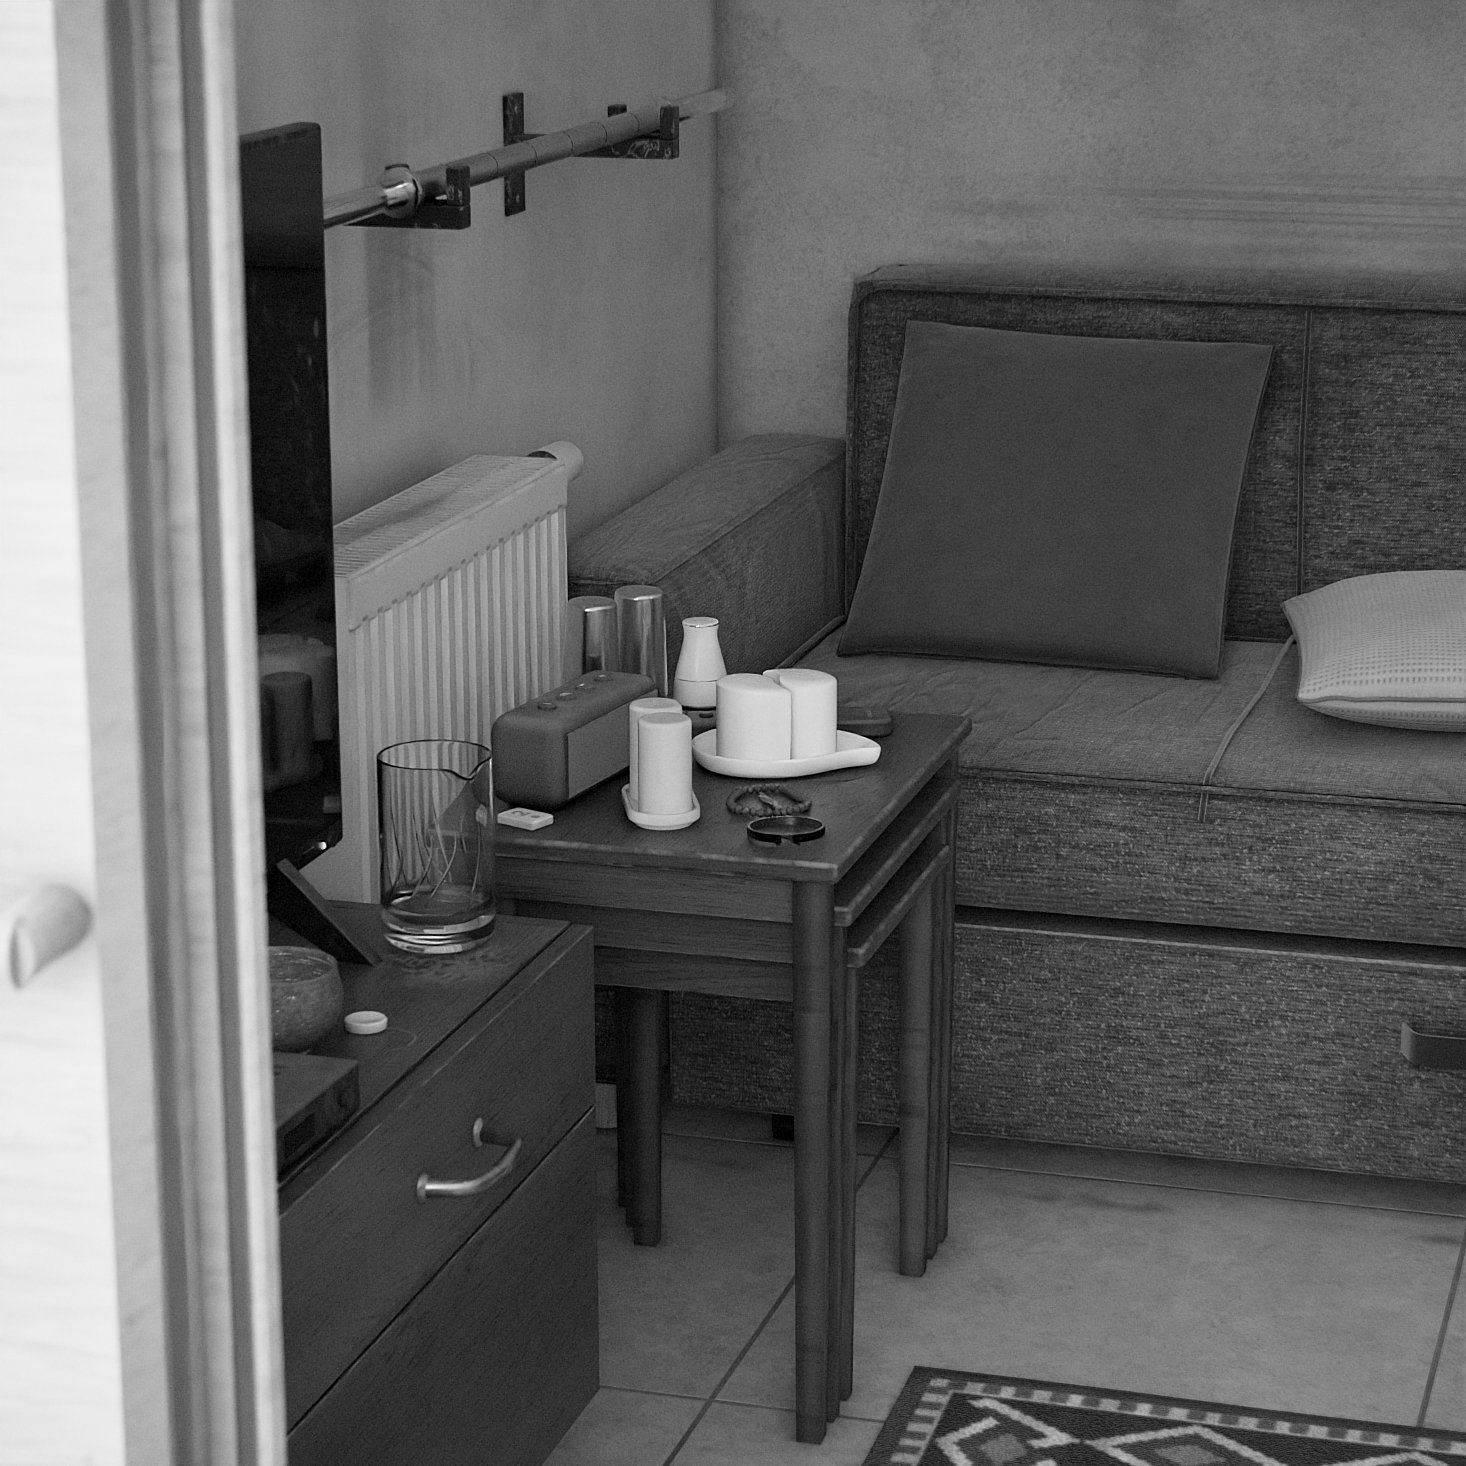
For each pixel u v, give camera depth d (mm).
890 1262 3443
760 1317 3321
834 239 4350
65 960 1059
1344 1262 3440
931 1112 3410
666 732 2997
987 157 4273
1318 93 4146
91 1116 1070
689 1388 3175
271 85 3083
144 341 1046
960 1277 3408
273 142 2635
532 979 2710
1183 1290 3378
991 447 3943
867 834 3014
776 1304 3350
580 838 2993
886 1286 3388
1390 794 3444
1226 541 3886
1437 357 3951
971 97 4261
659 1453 3052
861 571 3979
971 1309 3337
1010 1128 3608
